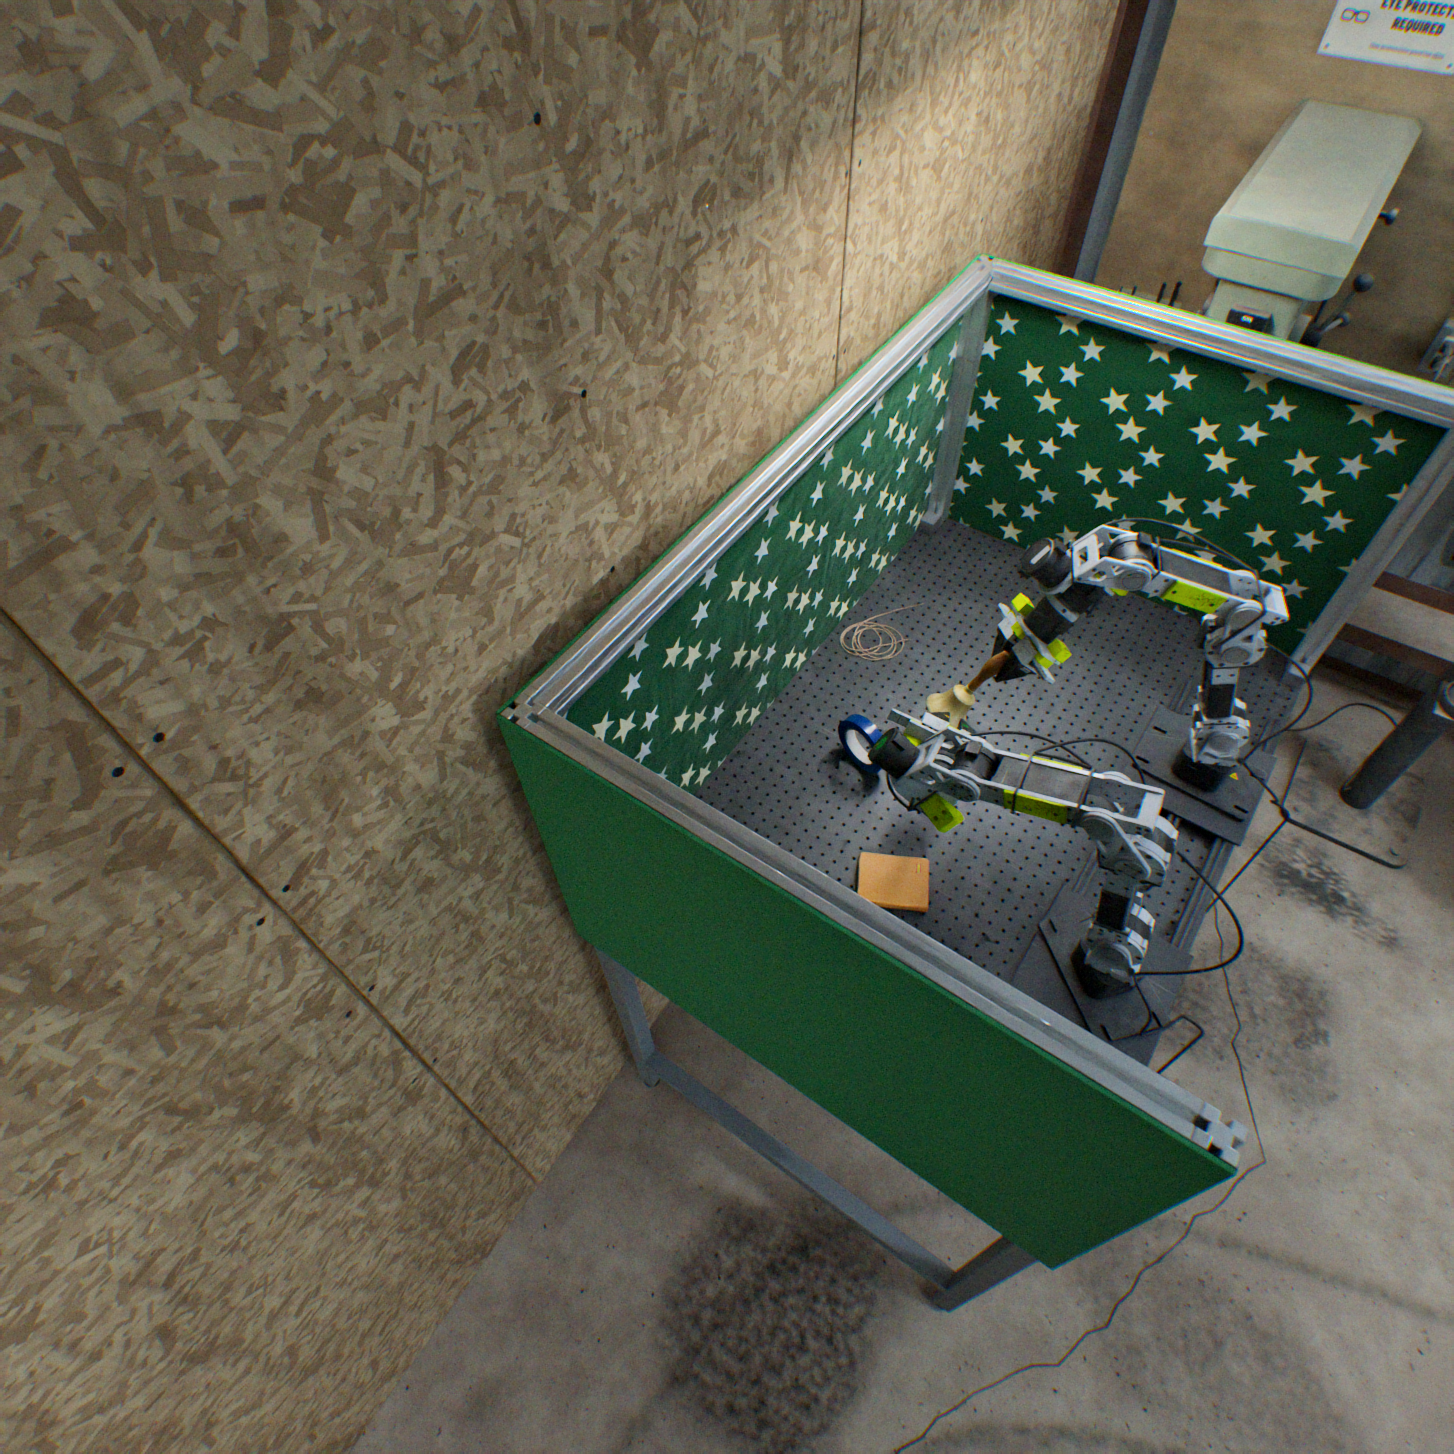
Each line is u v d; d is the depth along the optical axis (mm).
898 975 926
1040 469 1994
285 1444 1617
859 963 964
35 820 725
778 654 1814
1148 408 1764
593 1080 2194
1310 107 1915
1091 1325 1998
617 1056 2272
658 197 1028
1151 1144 846
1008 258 2154
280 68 638
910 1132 1249
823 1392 1941
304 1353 1526
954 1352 1976
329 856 1040
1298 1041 2347
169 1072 973
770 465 1391
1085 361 1775
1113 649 1971
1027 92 1810
